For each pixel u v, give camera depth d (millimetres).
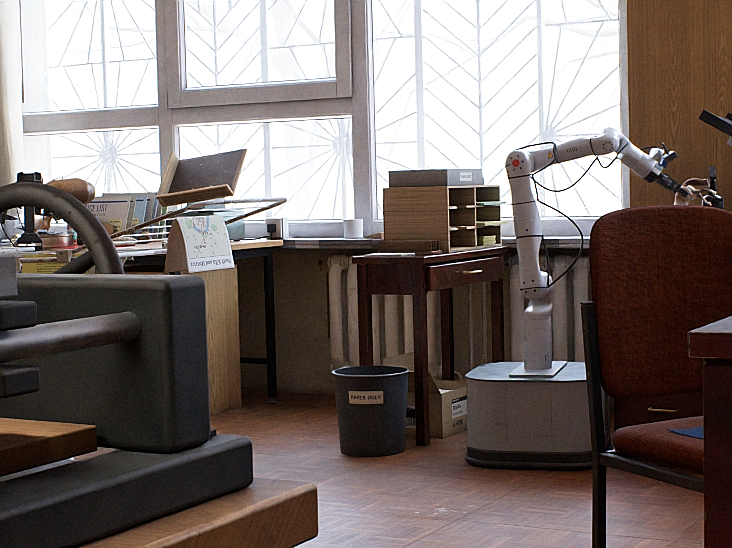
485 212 5692
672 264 2957
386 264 5146
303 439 5316
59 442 1021
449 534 3821
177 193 6061
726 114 5303
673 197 5426
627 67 5479
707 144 5346
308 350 6476
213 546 993
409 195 5316
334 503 4232
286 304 6516
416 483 4483
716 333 1571
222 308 5998
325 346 6429
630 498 4187
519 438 4642
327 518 4043
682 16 5358
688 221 2976
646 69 5442
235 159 6143
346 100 6239
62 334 964
